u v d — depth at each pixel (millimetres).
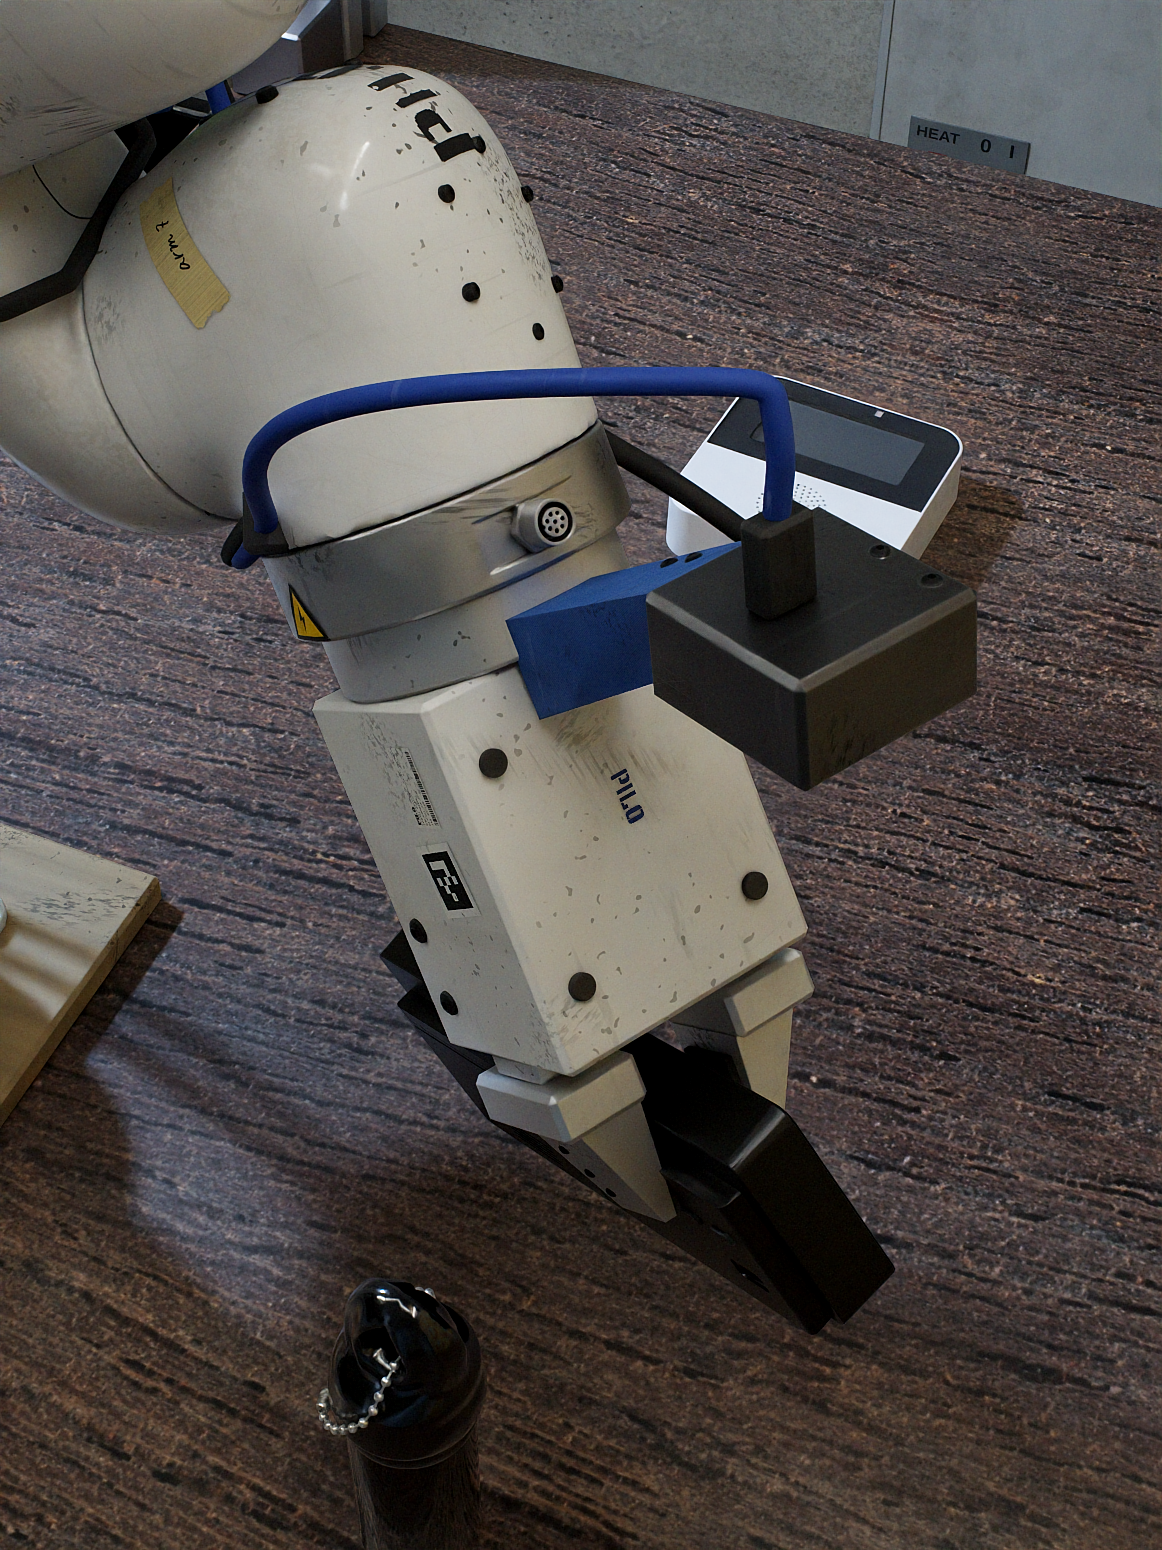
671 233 1058
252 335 501
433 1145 749
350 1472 678
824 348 1006
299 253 492
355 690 536
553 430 515
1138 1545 666
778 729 431
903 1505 673
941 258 1047
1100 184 1960
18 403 523
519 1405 692
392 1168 744
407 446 502
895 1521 670
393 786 541
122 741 859
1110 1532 668
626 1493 675
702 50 2074
